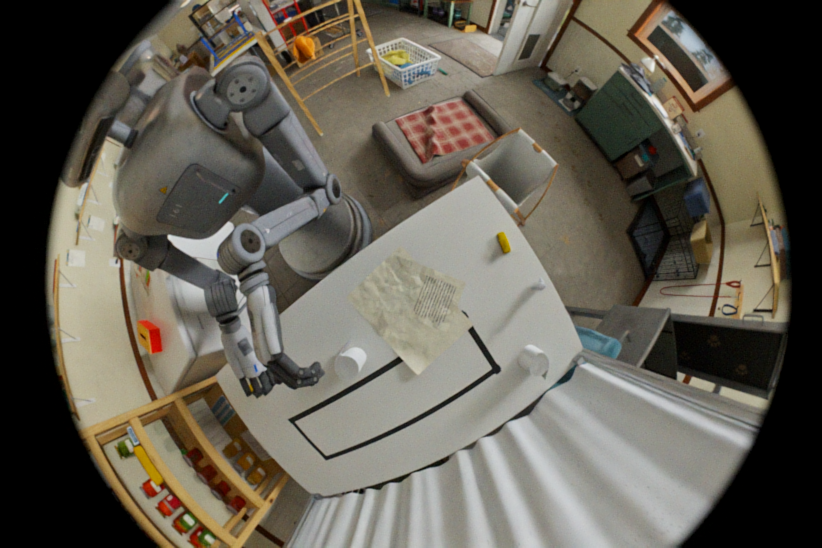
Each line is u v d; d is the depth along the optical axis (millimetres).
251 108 253
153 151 117
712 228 642
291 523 626
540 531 168
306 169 494
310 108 1445
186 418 477
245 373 385
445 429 565
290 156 433
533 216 1401
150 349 435
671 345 477
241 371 379
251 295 302
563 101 1413
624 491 121
